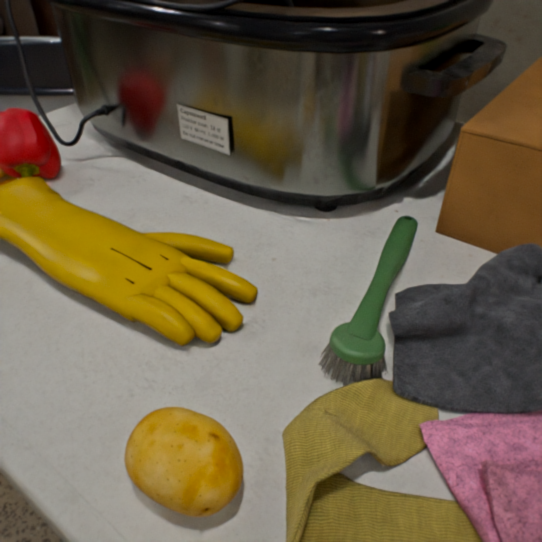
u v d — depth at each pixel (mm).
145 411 356
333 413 340
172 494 268
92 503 304
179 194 602
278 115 479
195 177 636
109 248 454
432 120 549
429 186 612
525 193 452
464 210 498
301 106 466
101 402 363
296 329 420
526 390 351
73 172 650
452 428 330
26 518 1016
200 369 387
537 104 502
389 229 538
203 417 292
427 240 521
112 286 417
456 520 291
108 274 426
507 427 334
